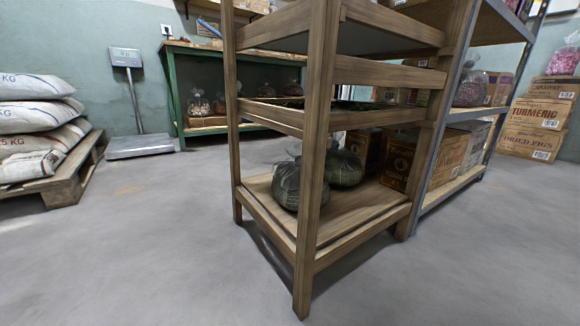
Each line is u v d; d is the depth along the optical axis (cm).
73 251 72.1
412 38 51.3
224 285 62.1
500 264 73.6
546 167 173.9
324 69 33.6
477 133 114.1
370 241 82.2
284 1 251.2
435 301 59.8
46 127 109.1
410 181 76.0
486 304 59.5
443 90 63.4
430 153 71.5
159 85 203.5
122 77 186.0
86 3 161.3
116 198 104.9
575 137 185.8
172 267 67.4
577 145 185.5
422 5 71.9
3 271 63.8
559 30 184.0
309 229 43.8
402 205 74.0
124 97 190.8
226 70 69.5
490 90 107.9
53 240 76.6
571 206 114.0
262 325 52.2
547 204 115.1
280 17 45.7
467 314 56.6
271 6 244.0
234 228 86.6
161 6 187.3
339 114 43.7
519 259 76.1
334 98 100.8
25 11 146.2
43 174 91.0
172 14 193.5
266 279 64.5
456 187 106.4
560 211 108.7
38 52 154.7
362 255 75.2
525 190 130.9
